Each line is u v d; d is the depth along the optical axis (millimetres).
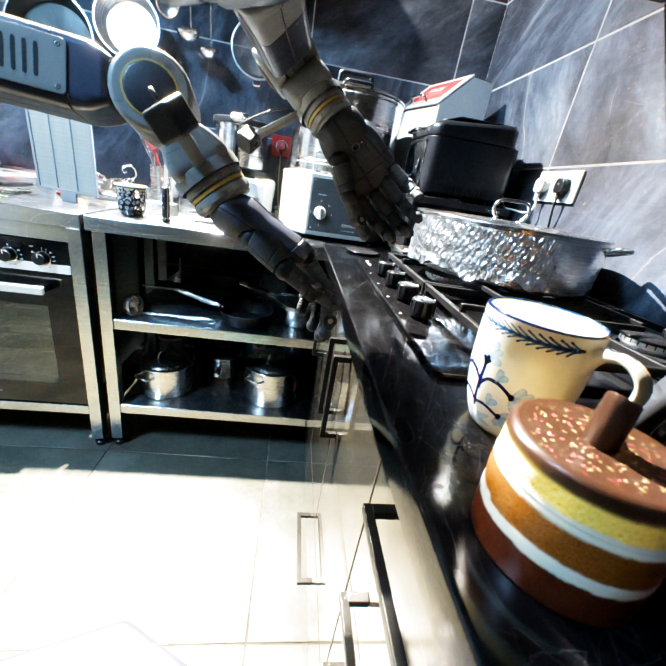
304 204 1182
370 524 330
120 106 287
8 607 856
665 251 693
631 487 152
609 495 148
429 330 494
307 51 395
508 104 1287
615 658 159
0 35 265
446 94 1212
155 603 899
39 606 864
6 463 1214
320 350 1176
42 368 1334
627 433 168
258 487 1274
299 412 1413
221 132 1269
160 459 1324
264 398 1386
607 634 168
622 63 841
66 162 1150
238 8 263
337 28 1367
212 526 1109
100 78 284
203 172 312
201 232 1064
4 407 1249
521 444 175
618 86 843
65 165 1155
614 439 170
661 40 757
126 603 891
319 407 785
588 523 154
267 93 1433
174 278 1570
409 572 305
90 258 1214
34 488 1143
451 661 169
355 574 469
